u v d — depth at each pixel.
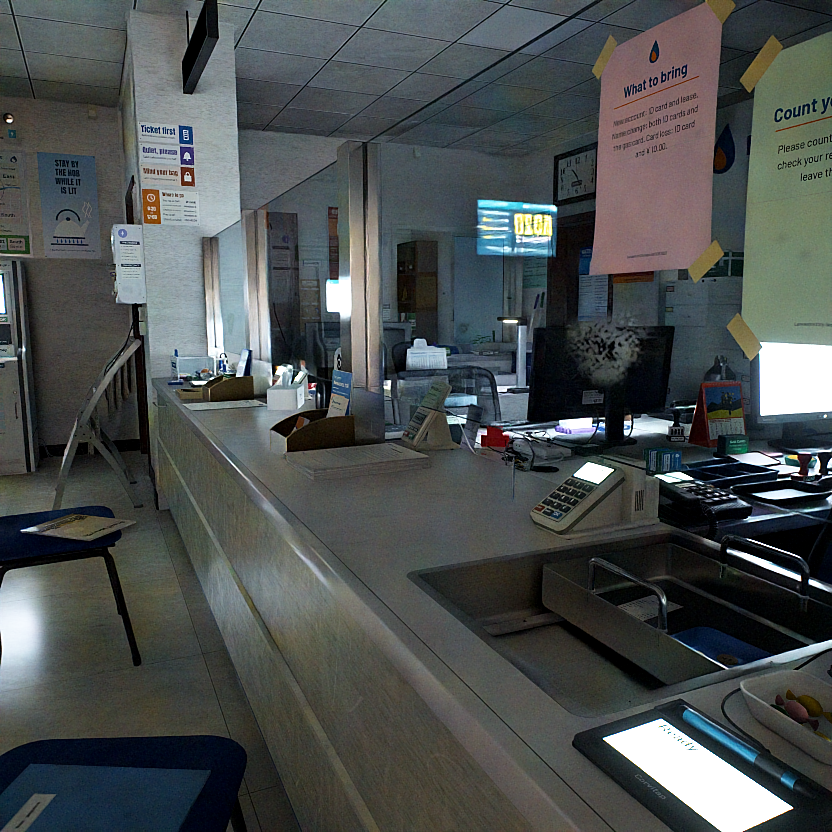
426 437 2.173
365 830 1.034
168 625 2.715
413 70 4.903
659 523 1.288
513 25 4.141
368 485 1.578
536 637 1.037
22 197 5.566
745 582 1.084
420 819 0.877
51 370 5.811
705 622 1.055
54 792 1.072
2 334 5.335
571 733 0.650
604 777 0.589
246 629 1.846
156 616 2.796
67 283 5.778
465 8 3.903
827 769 0.598
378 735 1.000
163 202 4.083
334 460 1.696
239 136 6.447
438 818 0.827
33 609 2.867
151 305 4.130
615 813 0.546
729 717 0.674
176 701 2.185
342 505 1.416
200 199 4.165
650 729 0.627
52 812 1.029
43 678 2.326
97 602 2.933
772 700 0.688
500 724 0.665
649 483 1.267
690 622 1.055
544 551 1.137
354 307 1.885
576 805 0.555
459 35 4.284
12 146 5.505
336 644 1.159
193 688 2.260
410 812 0.907
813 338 0.722
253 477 1.659
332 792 1.188
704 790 0.547
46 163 5.607
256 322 3.111
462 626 0.871
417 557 1.116
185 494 2.989
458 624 0.877
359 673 1.060
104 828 0.997
